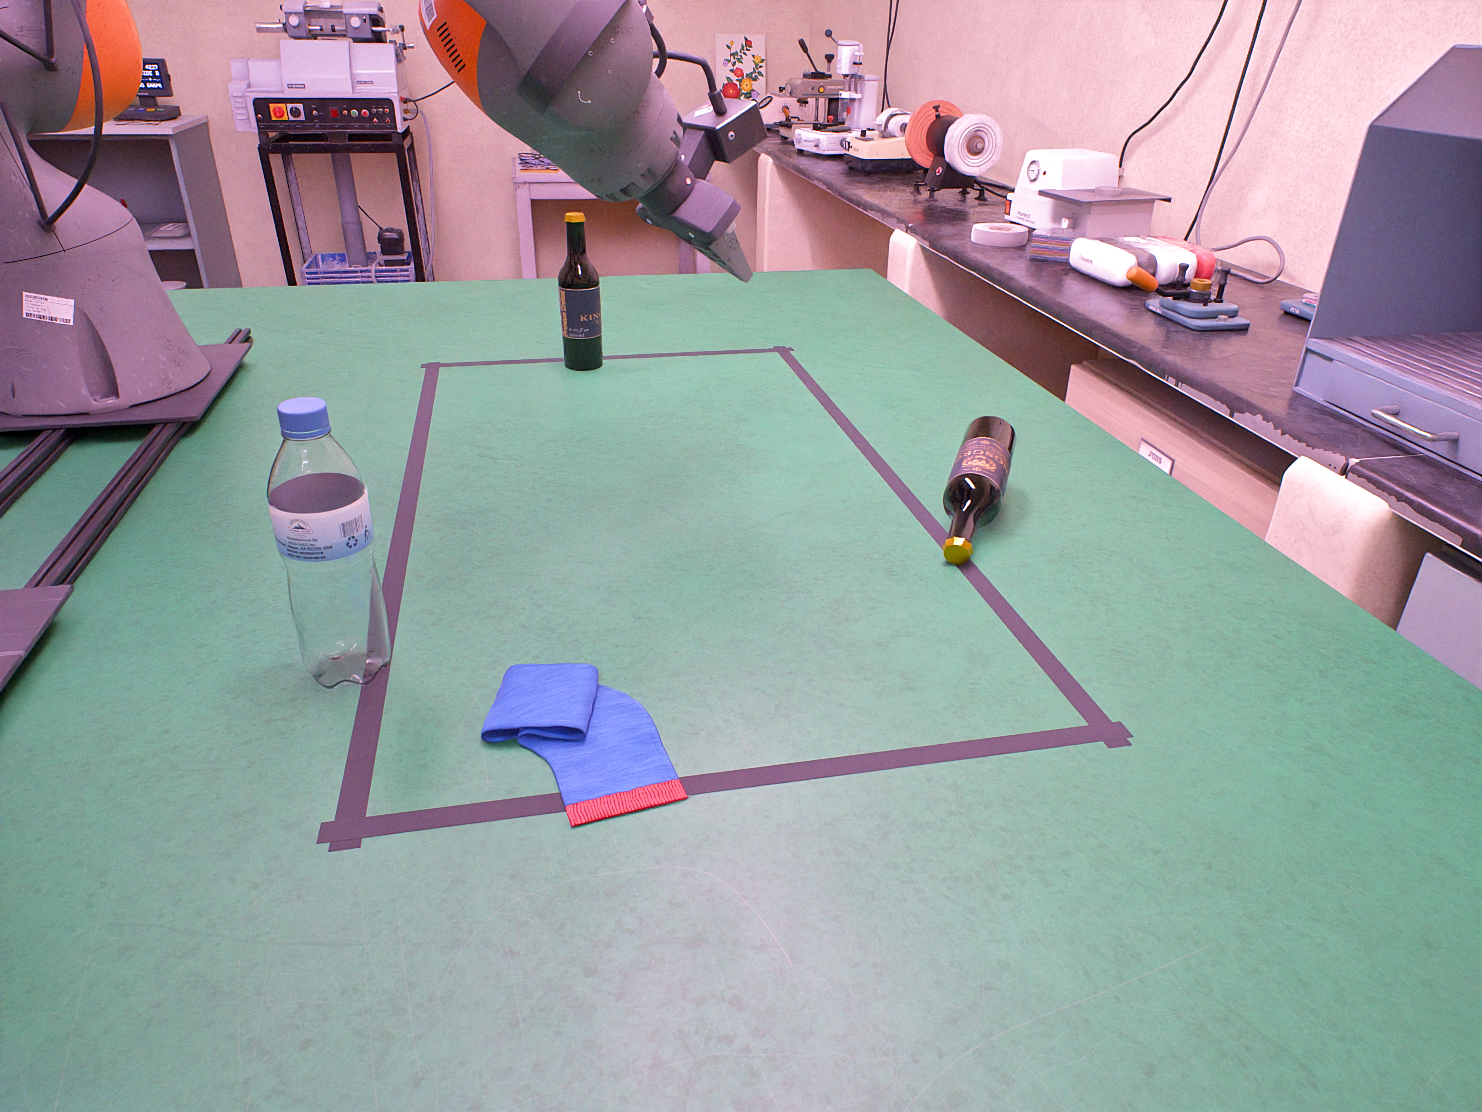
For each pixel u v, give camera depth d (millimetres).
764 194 3046
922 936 531
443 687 717
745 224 4257
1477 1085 461
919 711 703
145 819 596
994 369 1397
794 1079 458
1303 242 1531
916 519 973
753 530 946
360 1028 477
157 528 926
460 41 699
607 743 662
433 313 1599
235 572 857
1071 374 1474
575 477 1046
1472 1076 465
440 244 4046
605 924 534
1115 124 1987
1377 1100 454
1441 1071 467
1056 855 584
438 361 1382
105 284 1098
